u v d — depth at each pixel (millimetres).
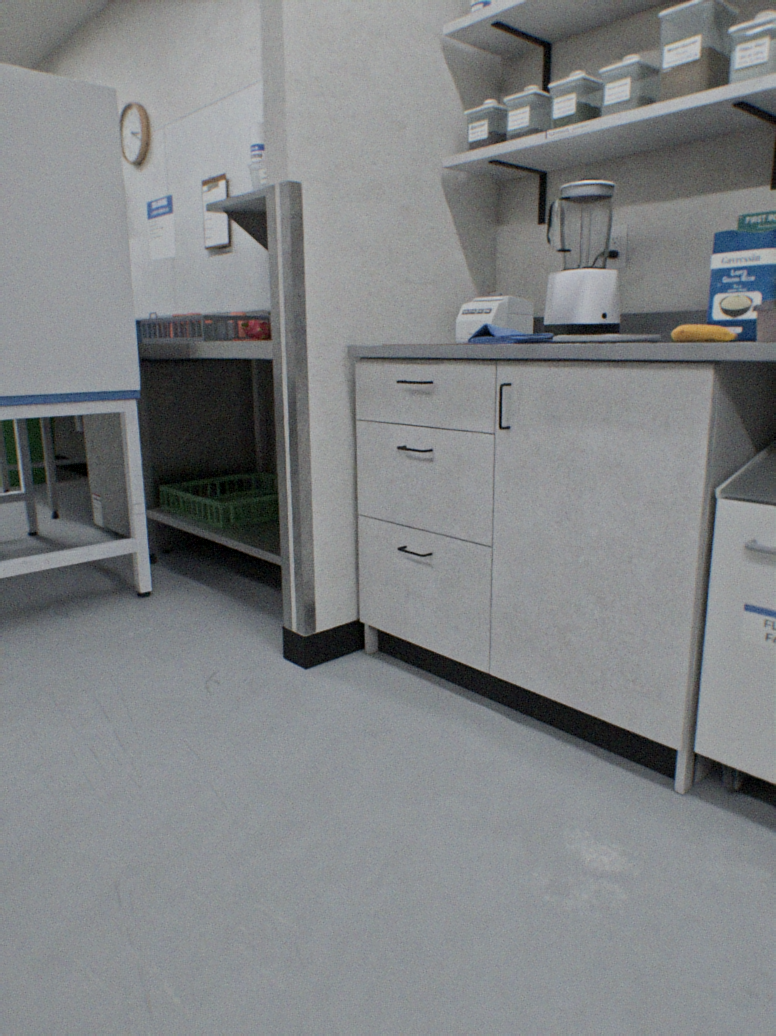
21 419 3574
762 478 1497
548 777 1604
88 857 1366
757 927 1188
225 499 3273
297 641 2152
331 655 2201
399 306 2170
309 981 1096
